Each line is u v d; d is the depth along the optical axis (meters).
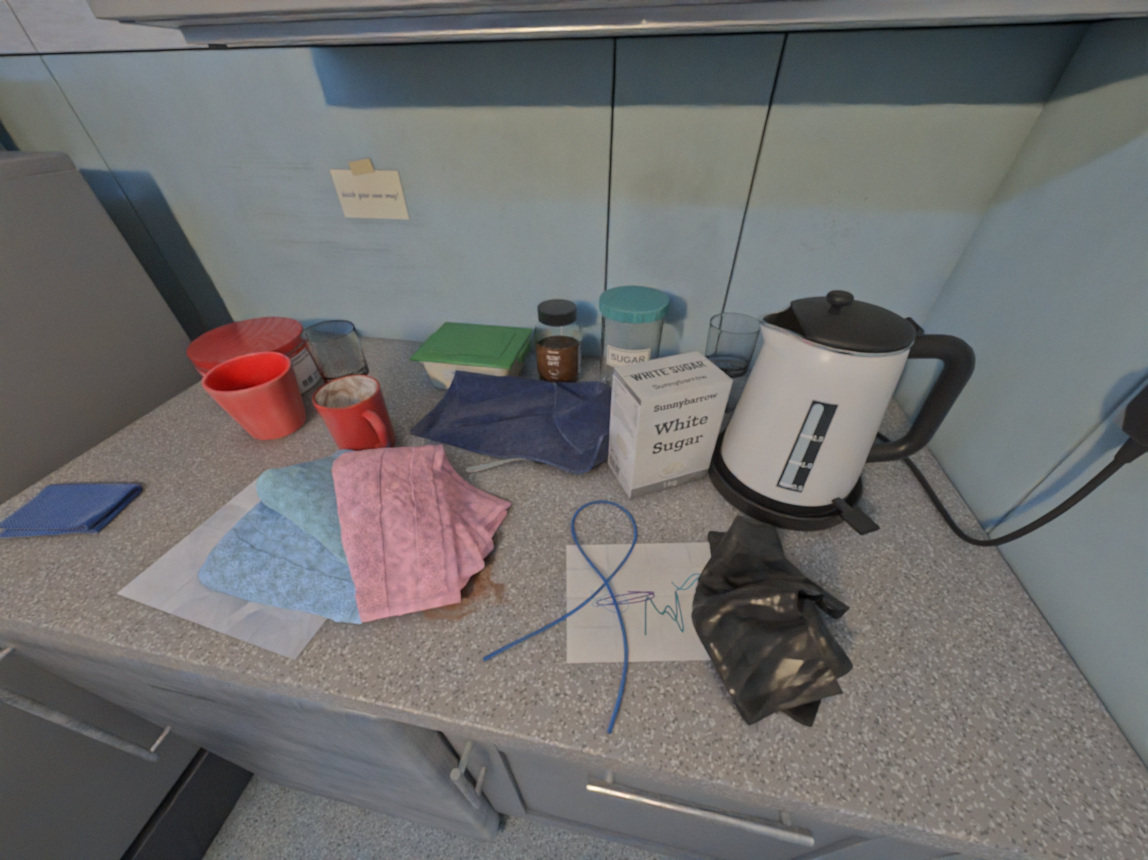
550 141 0.599
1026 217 0.490
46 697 0.643
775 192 0.587
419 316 0.823
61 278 0.607
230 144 0.684
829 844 0.555
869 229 0.593
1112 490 0.370
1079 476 0.399
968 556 0.456
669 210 0.625
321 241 0.762
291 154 0.676
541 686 0.362
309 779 0.797
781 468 0.456
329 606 0.405
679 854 0.783
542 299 0.752
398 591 0.408
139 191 0.767
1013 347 0.488
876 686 0.359
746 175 0.581
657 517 0.501
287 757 0.662
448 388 0.691
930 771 0.315
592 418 0.624
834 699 0.352
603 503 0.519
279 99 0.630
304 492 0.444
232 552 0.423
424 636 0.396
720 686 0.360
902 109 0.510
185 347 0.780
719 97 0.534
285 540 0.441
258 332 0.690
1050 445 0.430
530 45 0.537
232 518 0.506
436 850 0.941
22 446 0.587
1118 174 0.396
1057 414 0.427
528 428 0.628
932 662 0.373
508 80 0.564
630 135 0.577
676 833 0.702
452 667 0.375
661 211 0.628
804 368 0.399
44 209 0.582
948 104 0.500
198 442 0.617
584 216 0.653
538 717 0.344
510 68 0.555
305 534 0.446
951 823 0.292
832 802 0.302
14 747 0.615
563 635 0.395
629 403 0.456
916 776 0.312
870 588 0.428
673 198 0.615
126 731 0.756
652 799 0.387
